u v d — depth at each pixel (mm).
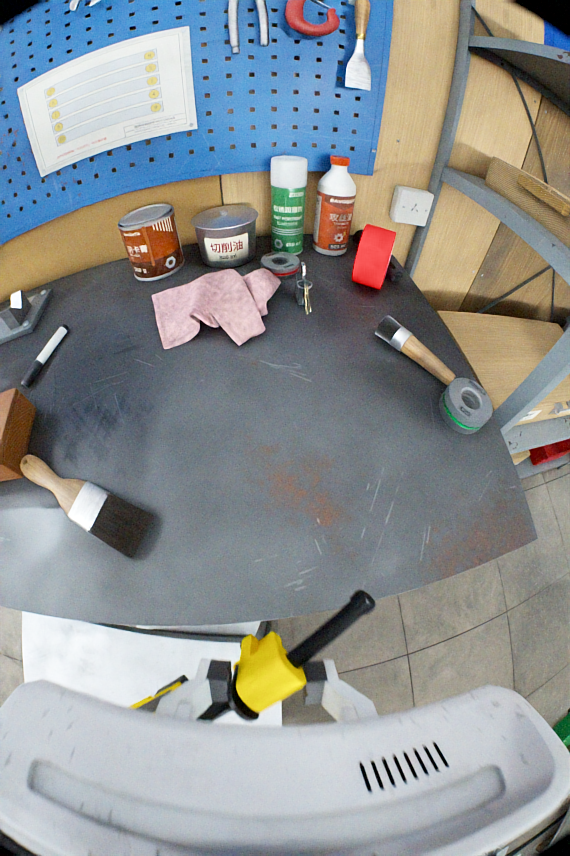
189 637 383
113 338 427
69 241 477
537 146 285
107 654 336
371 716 78
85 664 322
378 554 282
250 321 397
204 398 369
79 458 329
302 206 446
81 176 346
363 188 489
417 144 379
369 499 310
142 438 343
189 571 274
